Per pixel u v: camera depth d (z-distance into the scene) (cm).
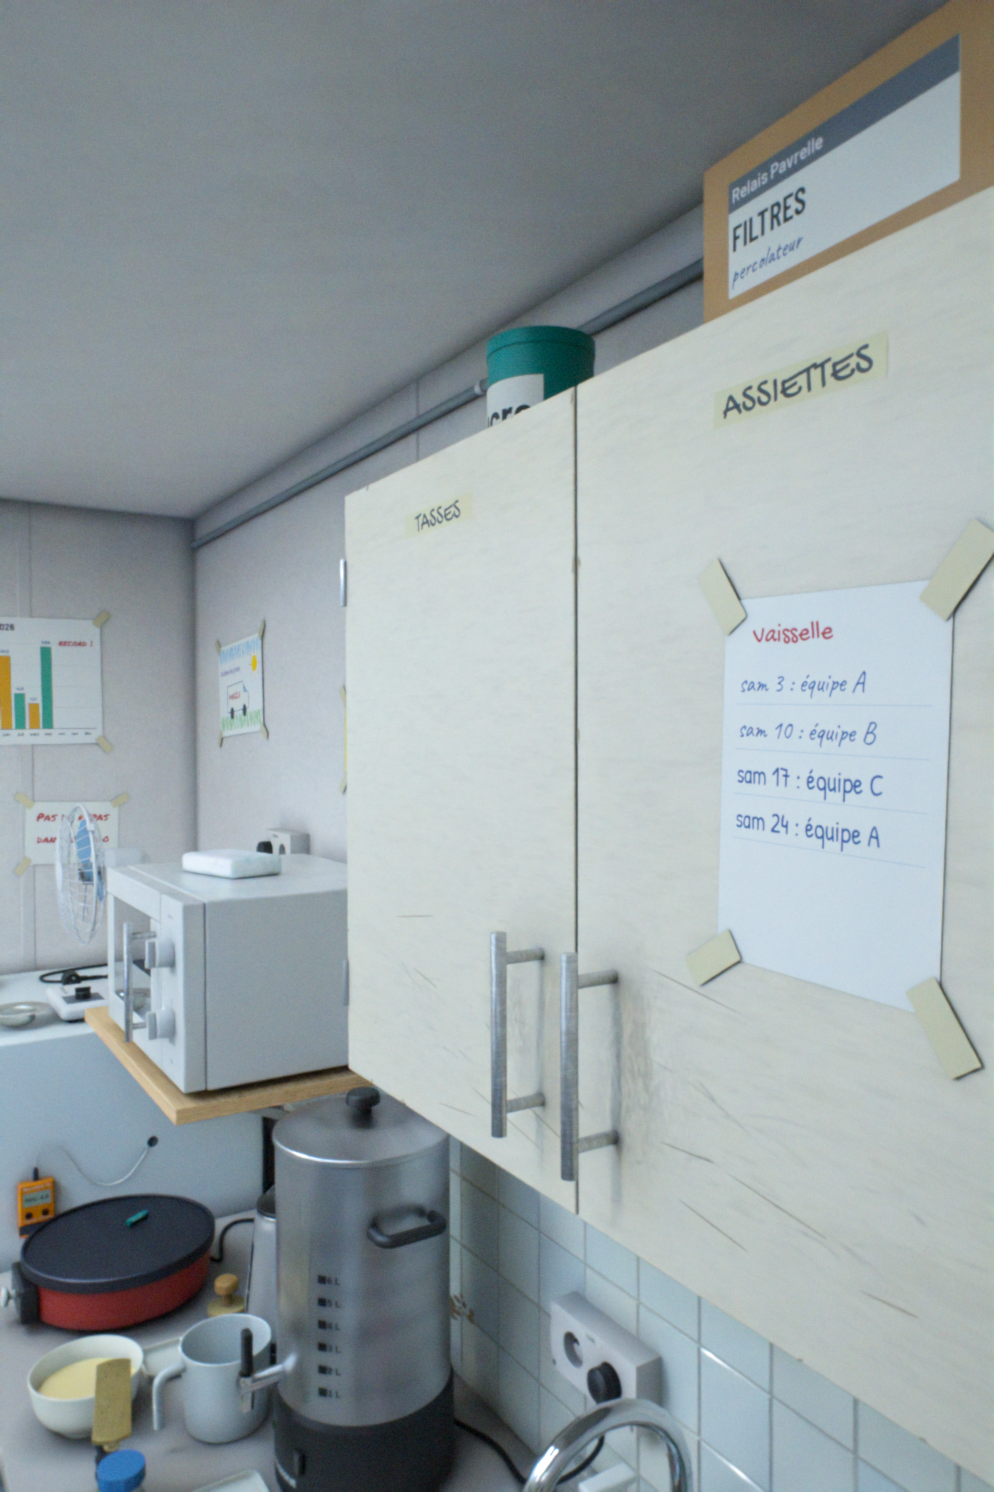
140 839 257.9
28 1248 172.8
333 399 169.9
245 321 137.9
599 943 72.0
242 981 141.7
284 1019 145.0
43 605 245.2
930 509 49.7
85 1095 193.0
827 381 54.6
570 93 89.1
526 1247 137.9
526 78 87.1
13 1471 134.2
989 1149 47.6
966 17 54.2
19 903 243.5
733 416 60.4
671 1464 100.0
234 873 158.8
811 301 55.6
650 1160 67.7
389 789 99.4
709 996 62.9
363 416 177.6
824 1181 55.7
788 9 78.9
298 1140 128.1
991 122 53.1
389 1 77.9
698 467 63.1
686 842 64.4
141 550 256.9
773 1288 58.9
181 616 262.4
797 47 83.3
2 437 190.8
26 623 243.0
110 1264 167.5
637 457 67.9
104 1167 195.0
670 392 65.1
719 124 93.7
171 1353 159.3
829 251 62.3
